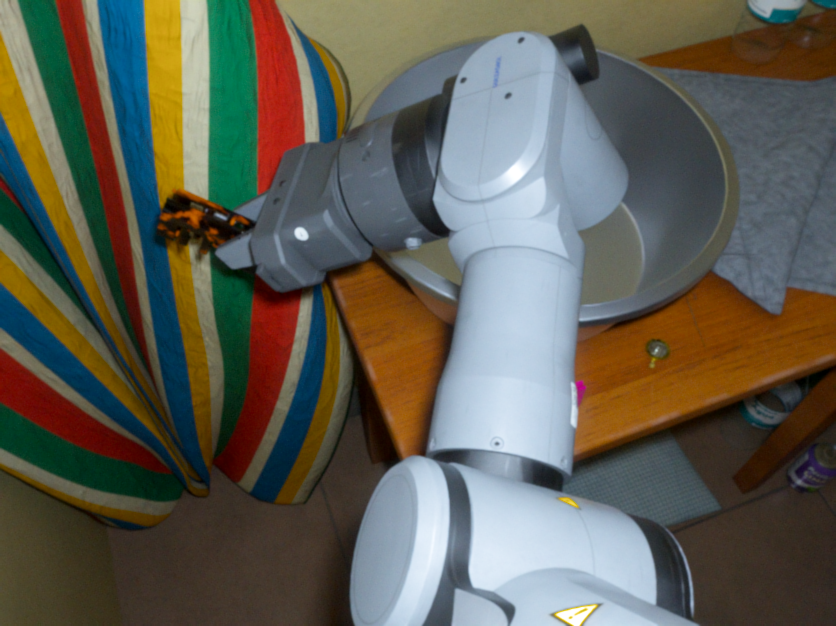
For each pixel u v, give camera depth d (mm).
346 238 501
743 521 1438
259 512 1429
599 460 1431
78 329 891
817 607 1354
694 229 702
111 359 966
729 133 890
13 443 926
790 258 771
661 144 769
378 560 306
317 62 703
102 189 789
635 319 748
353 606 316
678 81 943
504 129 391
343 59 847
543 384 357
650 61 969
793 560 1399
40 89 649
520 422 347
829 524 1439
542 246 384
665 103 755
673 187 758
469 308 388
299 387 938
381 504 324
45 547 1056
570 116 416
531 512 303
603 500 1390
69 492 1049
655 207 782
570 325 384
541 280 381
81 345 902
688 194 734
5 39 591
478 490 300
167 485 1342
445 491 291
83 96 681
